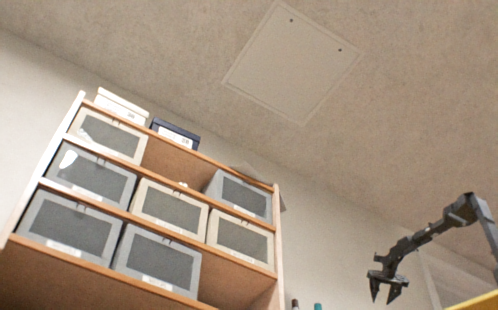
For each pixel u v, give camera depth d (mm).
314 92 2317
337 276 2237
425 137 2469
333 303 2096
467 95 2306
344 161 2585
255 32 2132
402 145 2505
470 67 2213
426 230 1584
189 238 1402
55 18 2124
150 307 1260
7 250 1132
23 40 2186
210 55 2213
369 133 2464
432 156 2545
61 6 2089
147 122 2260
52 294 1237
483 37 2118
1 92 1898
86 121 1595
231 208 1593
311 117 2412
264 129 2467
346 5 2048
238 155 2477
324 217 2511
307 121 2424
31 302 1264
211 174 1746
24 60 2098
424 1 2027
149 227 1356
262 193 1762
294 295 2001
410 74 2245
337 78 2266
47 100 2006
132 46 2198
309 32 2126
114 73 2289
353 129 2451
